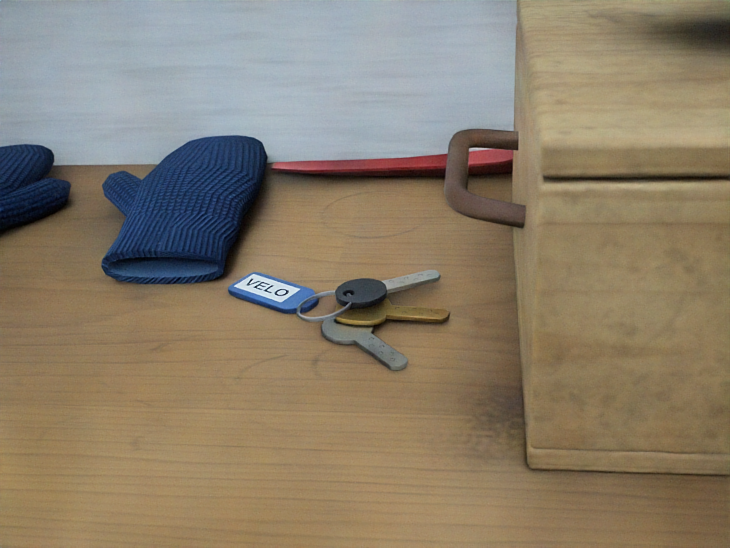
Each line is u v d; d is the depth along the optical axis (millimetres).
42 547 272
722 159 229
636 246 244
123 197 480
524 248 318
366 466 296
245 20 538
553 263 250
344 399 330
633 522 267
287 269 426
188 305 400
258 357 359
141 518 280
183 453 307
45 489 295
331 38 538
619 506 273
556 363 267
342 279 414
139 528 276
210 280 421
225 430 318
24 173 509
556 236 246
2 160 519
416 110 554
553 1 388
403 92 550
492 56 532
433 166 507
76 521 280
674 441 277
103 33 552
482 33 526
